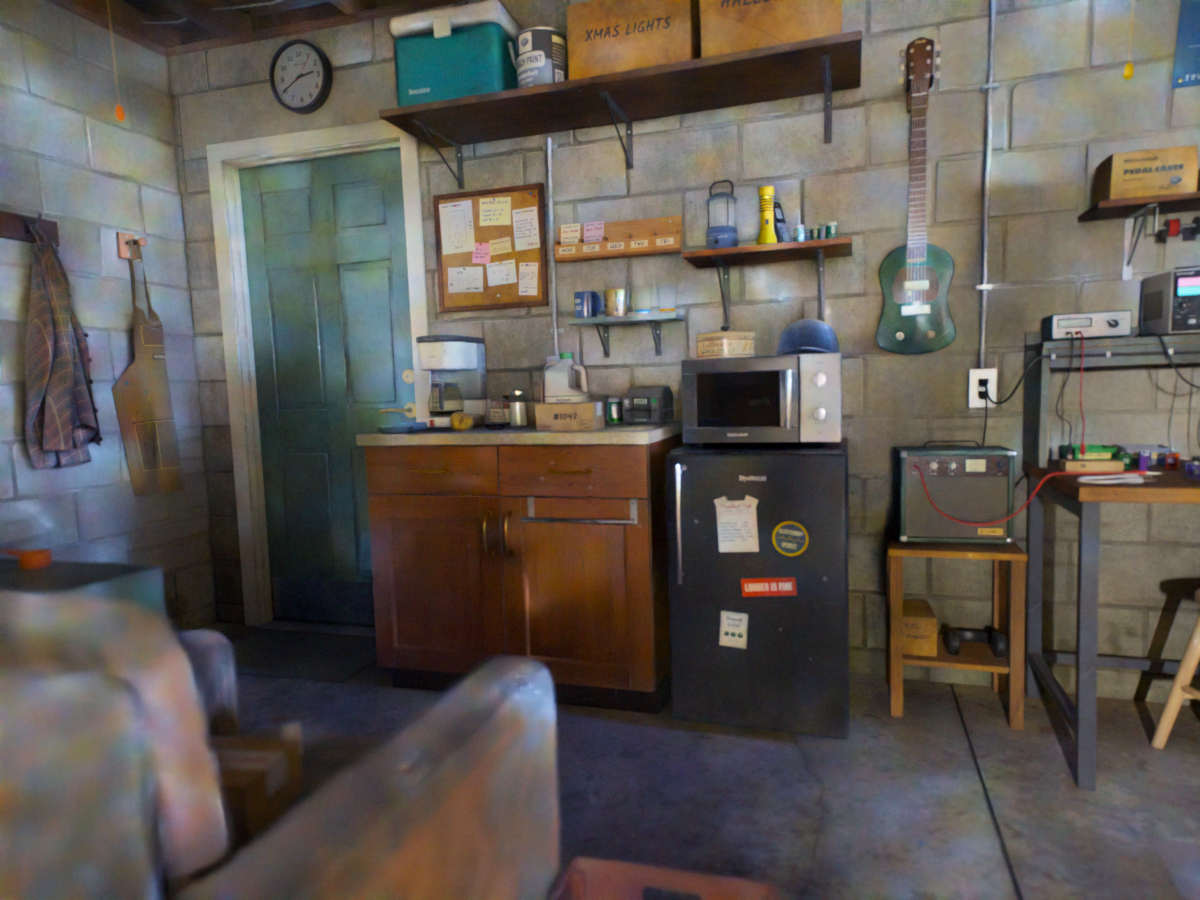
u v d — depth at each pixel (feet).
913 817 6.044
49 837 1.980
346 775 2.947
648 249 9.014
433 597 8.394
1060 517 8.128
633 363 9.384
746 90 8.250
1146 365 7.768
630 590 7.675
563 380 8.703
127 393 10.310
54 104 9.547
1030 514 8.003
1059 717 7.724
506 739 3.539
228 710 4.770
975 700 8.152
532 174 9.544
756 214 8.764
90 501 9.909
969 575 8.452
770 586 7.107
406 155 9.978
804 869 5.442
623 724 7.787
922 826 5.924
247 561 11.437
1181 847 5.627
